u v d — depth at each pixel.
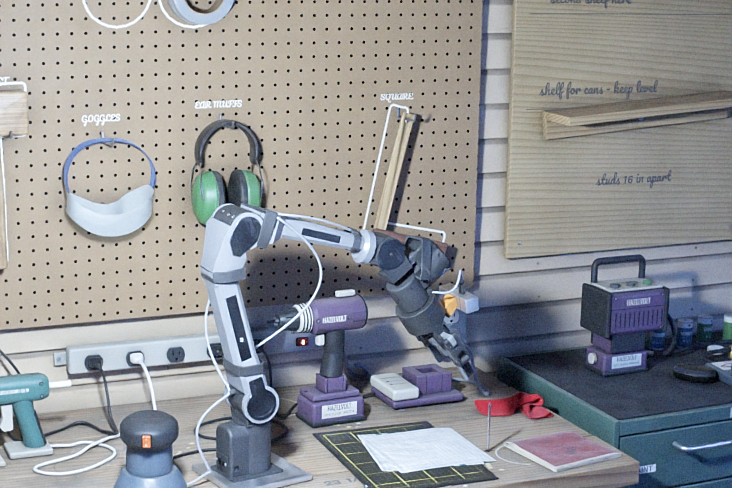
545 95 2.986
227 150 2.722
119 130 2.631
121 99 2.621
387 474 2.429
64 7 2.547
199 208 2.653
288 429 2.645
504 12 2.935
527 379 2.937
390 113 2.842
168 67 2.645
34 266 2.616
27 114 2.495
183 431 2.621
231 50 2.687
